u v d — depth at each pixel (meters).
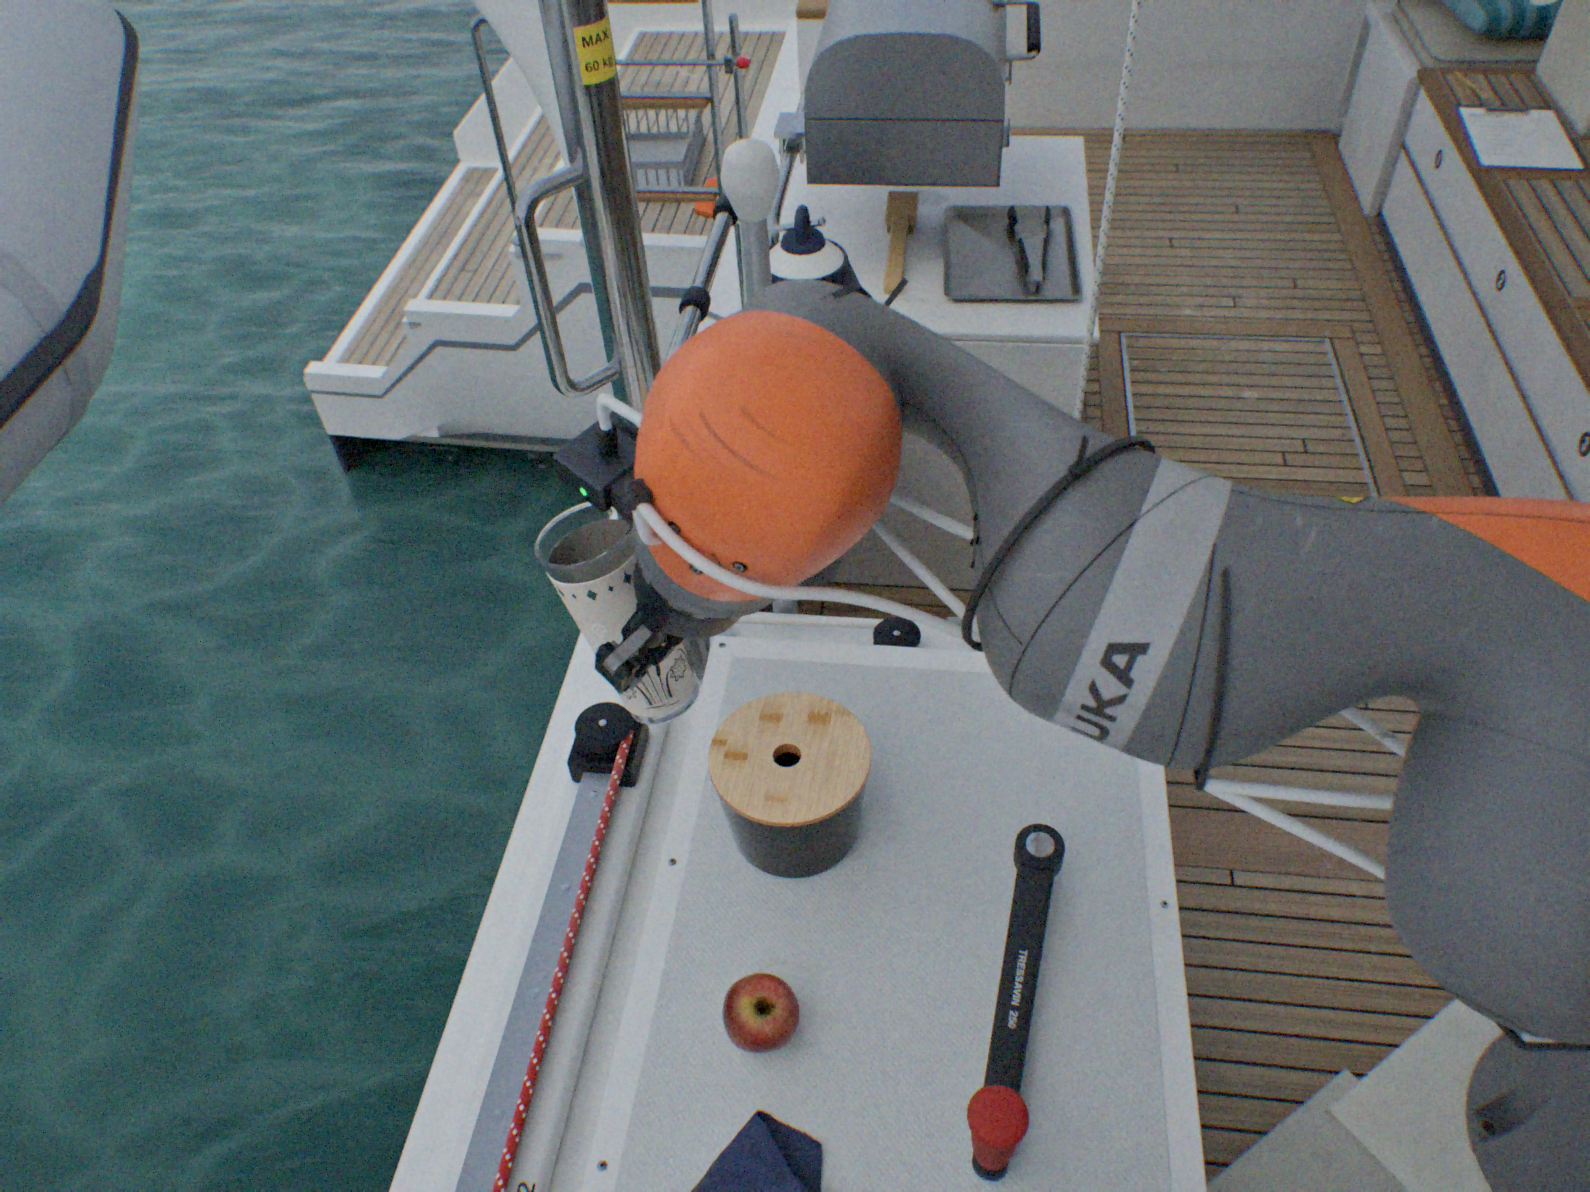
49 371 1.572
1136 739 0.538
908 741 1.177
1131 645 0.512
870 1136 0.917
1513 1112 1.008
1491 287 2.654
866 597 0.610
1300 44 3.679
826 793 1.010
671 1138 0.923
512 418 4.039
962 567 2.454
